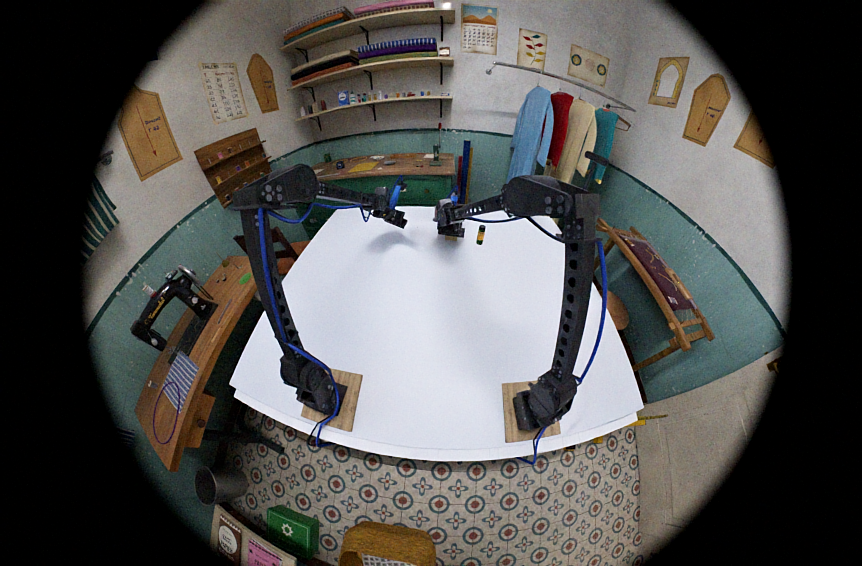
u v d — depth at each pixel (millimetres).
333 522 428
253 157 863
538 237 936
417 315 617
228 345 792
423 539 375
